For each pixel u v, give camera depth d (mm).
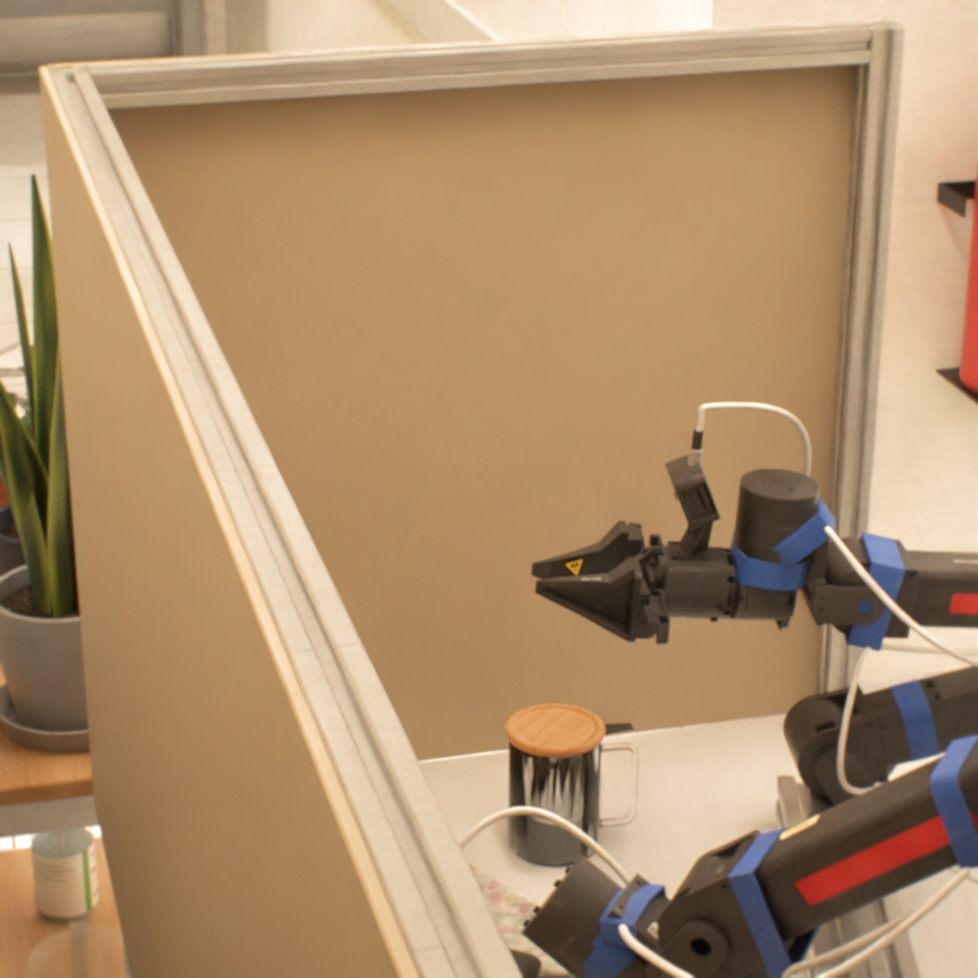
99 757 1945
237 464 1081
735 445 2113
